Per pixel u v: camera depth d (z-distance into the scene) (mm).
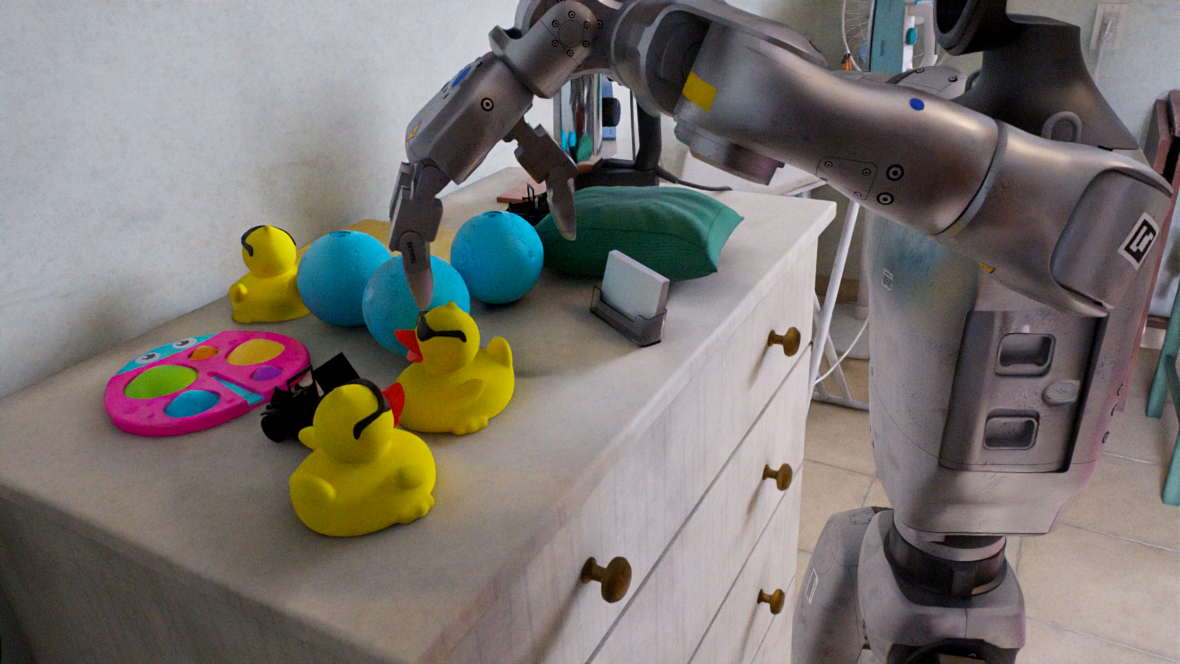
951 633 665
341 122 1012
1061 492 575
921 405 570
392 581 495
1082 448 552
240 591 497
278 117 932
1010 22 502
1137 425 2214
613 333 771
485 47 1225
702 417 814
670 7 454
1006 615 659
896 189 413
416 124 546
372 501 524
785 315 1011
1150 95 2325
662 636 821
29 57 704
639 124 1087
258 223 932
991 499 588
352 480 529
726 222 885
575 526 613
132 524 554
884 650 707
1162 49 2271
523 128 552
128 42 774
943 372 543
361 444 526
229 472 602
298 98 951
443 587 489
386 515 531
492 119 521
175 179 837
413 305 691
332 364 604
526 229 807
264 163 926
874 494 2009
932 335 539
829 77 406
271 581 500
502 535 527
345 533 528
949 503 598
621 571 623
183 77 826
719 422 862
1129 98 2351
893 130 403
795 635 914
